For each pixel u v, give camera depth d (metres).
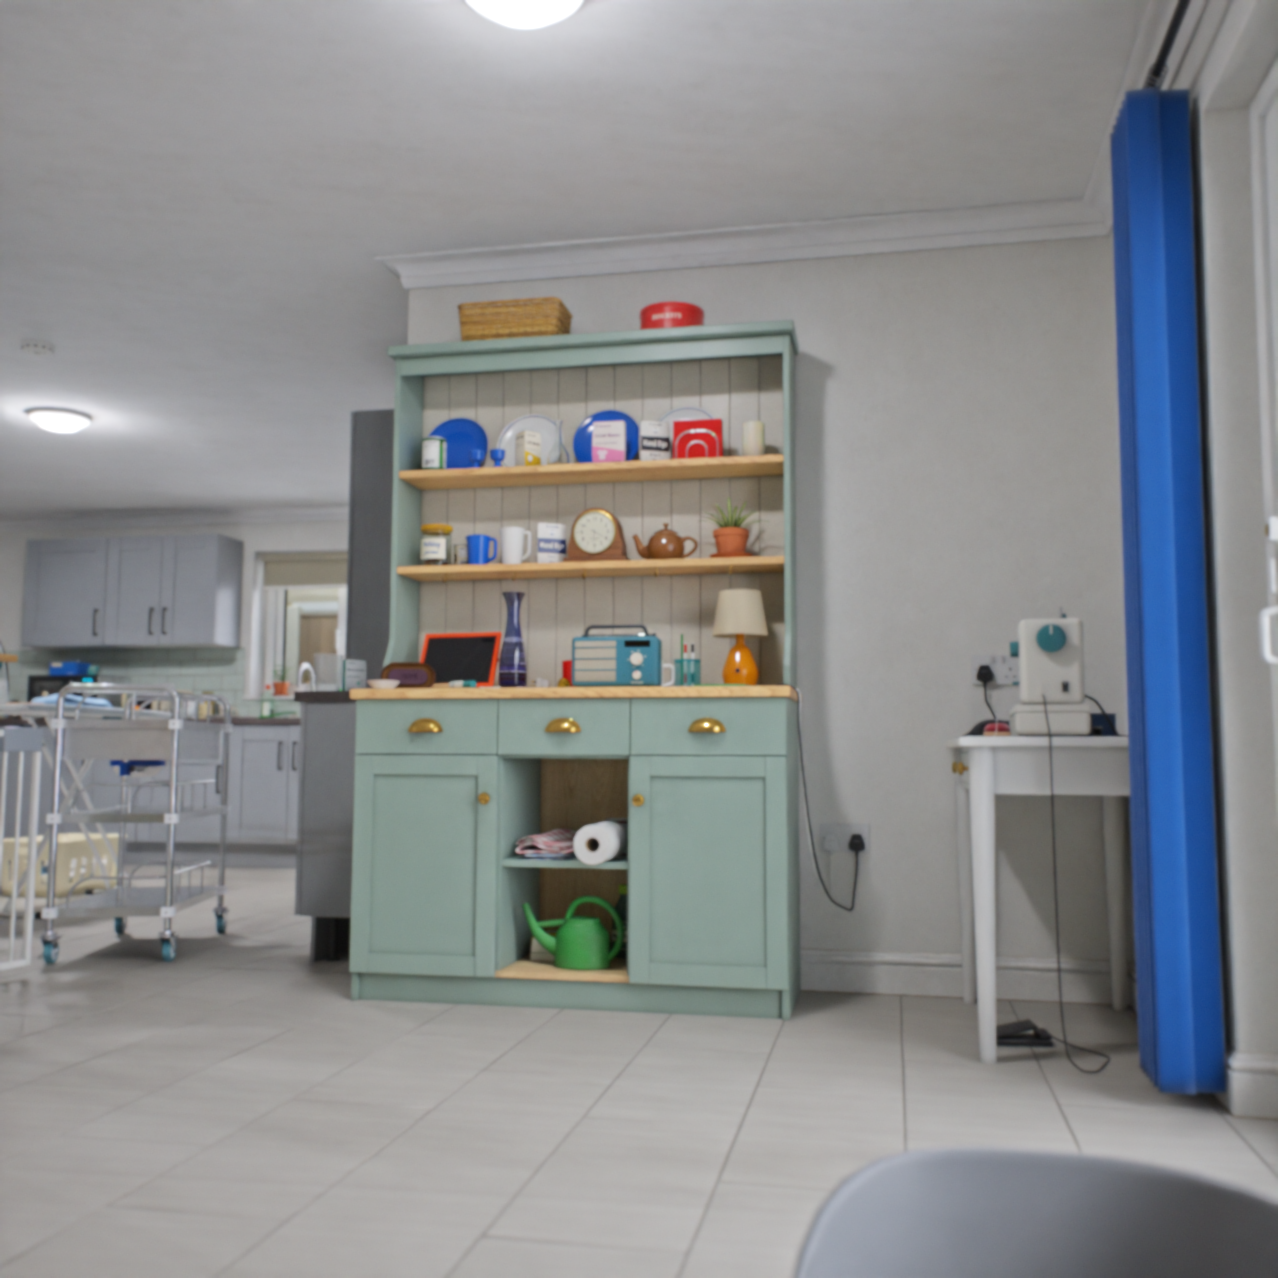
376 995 3.531
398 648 3.849
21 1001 3.522
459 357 3.863
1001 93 3.096
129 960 4.207
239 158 3.449
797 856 3.646
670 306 3.727
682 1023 3.240
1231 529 2.545
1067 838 3.593
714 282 3.958
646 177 3.545
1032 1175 1.459
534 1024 3.222
